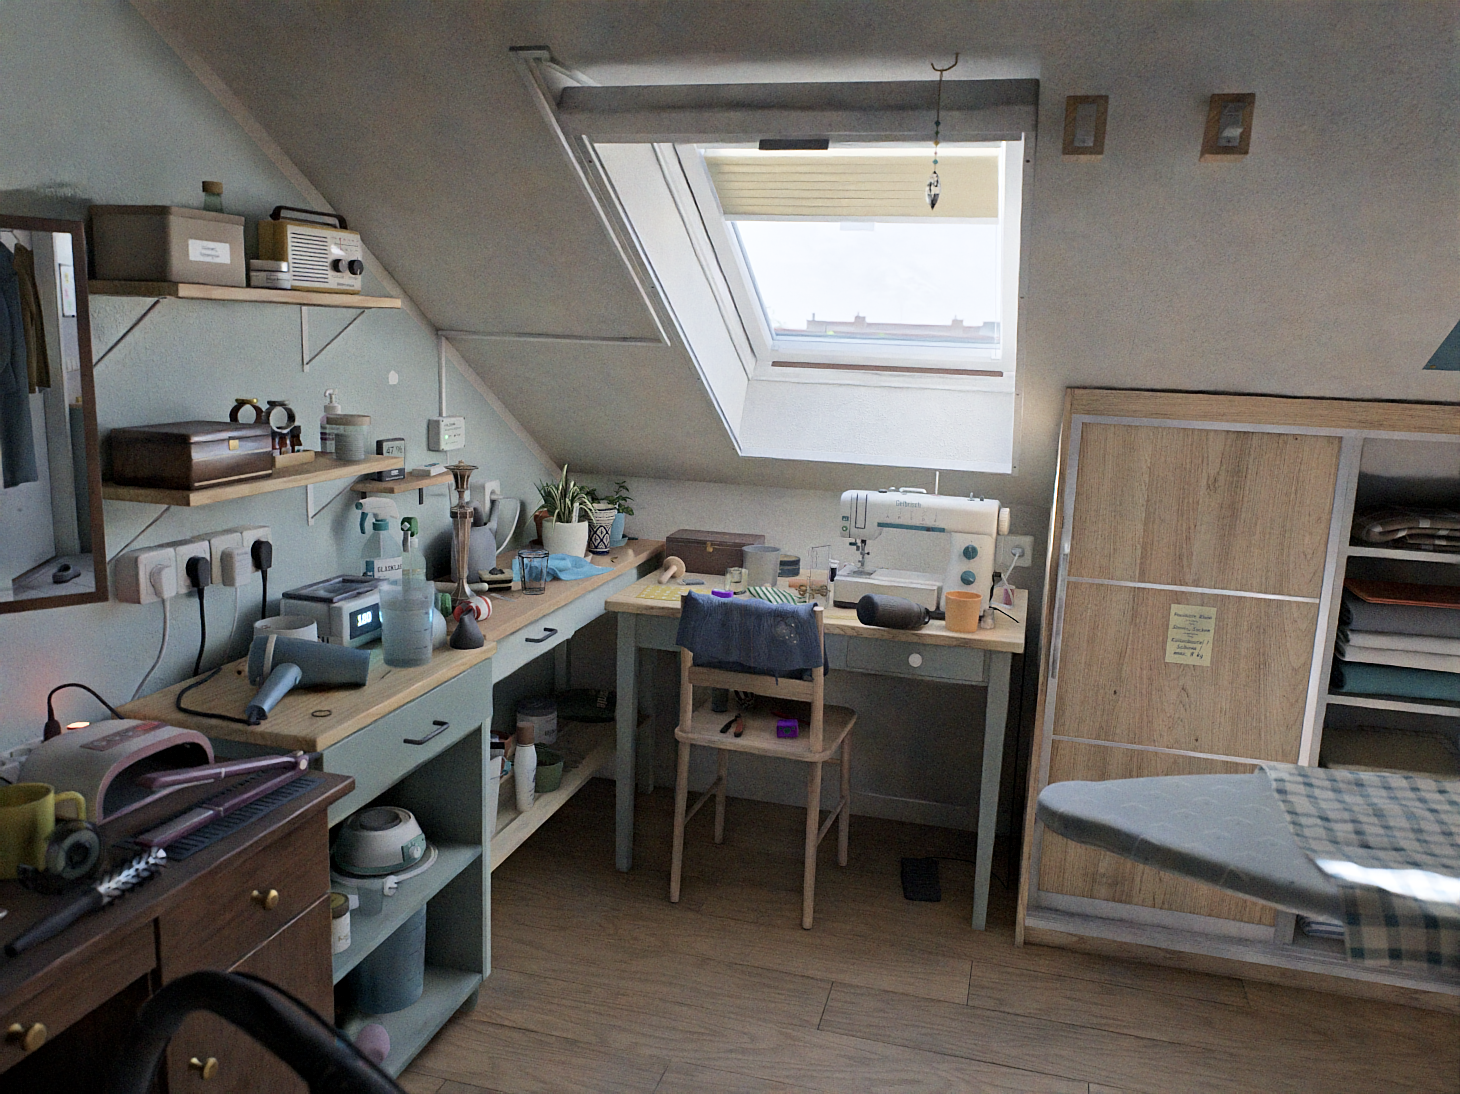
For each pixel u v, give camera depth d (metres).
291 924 1.610
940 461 3.062
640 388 2.885
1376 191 1.777
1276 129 1.687
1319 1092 2.256
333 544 2.420
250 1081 1.551
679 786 2.855
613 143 1.979
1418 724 3.006
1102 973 2.654
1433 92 1.574
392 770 1.957
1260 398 2.402
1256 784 1.481
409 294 2.612
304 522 2.317
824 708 3.059
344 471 2.094
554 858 3.121
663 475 3.434
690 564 3.259
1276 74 1.589
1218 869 1.251
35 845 1.361
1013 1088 2.232
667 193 2.478
